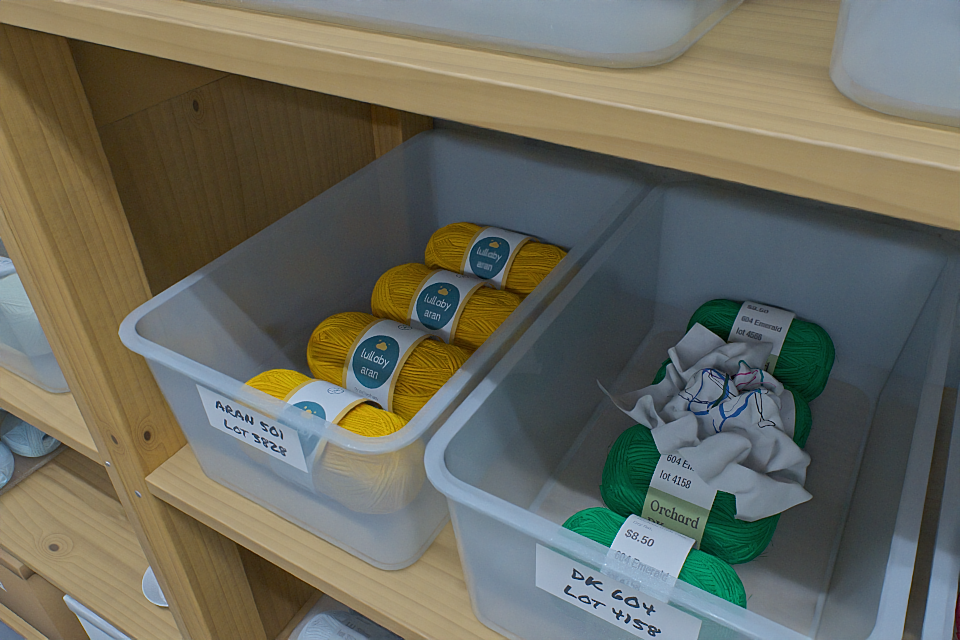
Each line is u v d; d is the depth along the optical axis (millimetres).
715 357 567
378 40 290
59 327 545
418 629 507
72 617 1265
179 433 639
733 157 224
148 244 602
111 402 570
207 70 602
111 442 612
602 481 554
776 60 263
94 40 351
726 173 228
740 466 482
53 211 485
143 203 587
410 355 615
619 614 402
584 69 259
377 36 294
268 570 882
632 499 530
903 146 205
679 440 522
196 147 615
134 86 551
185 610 751
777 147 216
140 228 591
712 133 223
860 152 205
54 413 682
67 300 514
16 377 722
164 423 621
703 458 512
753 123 220
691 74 253
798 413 564
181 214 622
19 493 1102
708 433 541
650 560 454
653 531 473
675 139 230
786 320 640
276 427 488
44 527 1052
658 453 530
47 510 1076
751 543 501
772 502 484
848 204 214
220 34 307
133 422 592
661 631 391
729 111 227
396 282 705
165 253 619
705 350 600
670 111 228
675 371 577
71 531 1046
